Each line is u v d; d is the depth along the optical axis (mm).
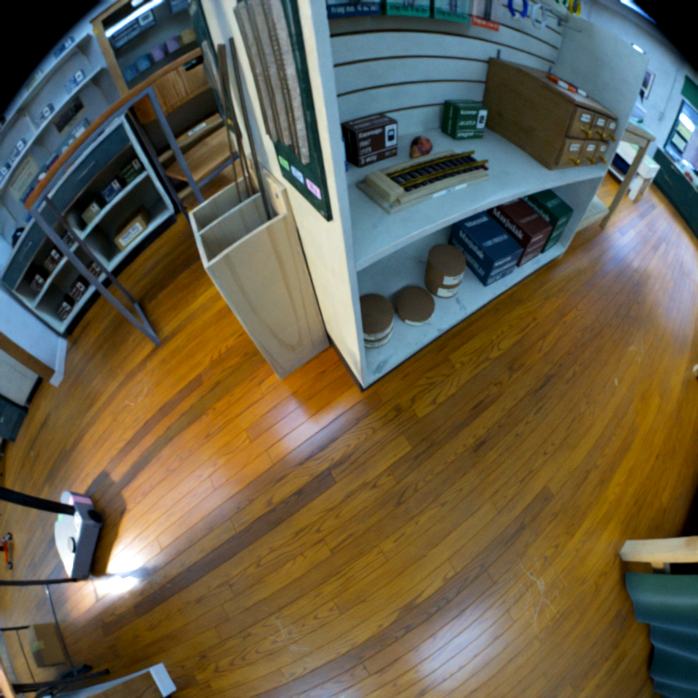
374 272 1008
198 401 1043
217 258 511
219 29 188
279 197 506
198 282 1238
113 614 785
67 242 895
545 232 860
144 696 528
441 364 1018
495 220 909
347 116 480
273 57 169
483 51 378
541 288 1102
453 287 907
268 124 299
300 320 852
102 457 1006
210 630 790
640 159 650
